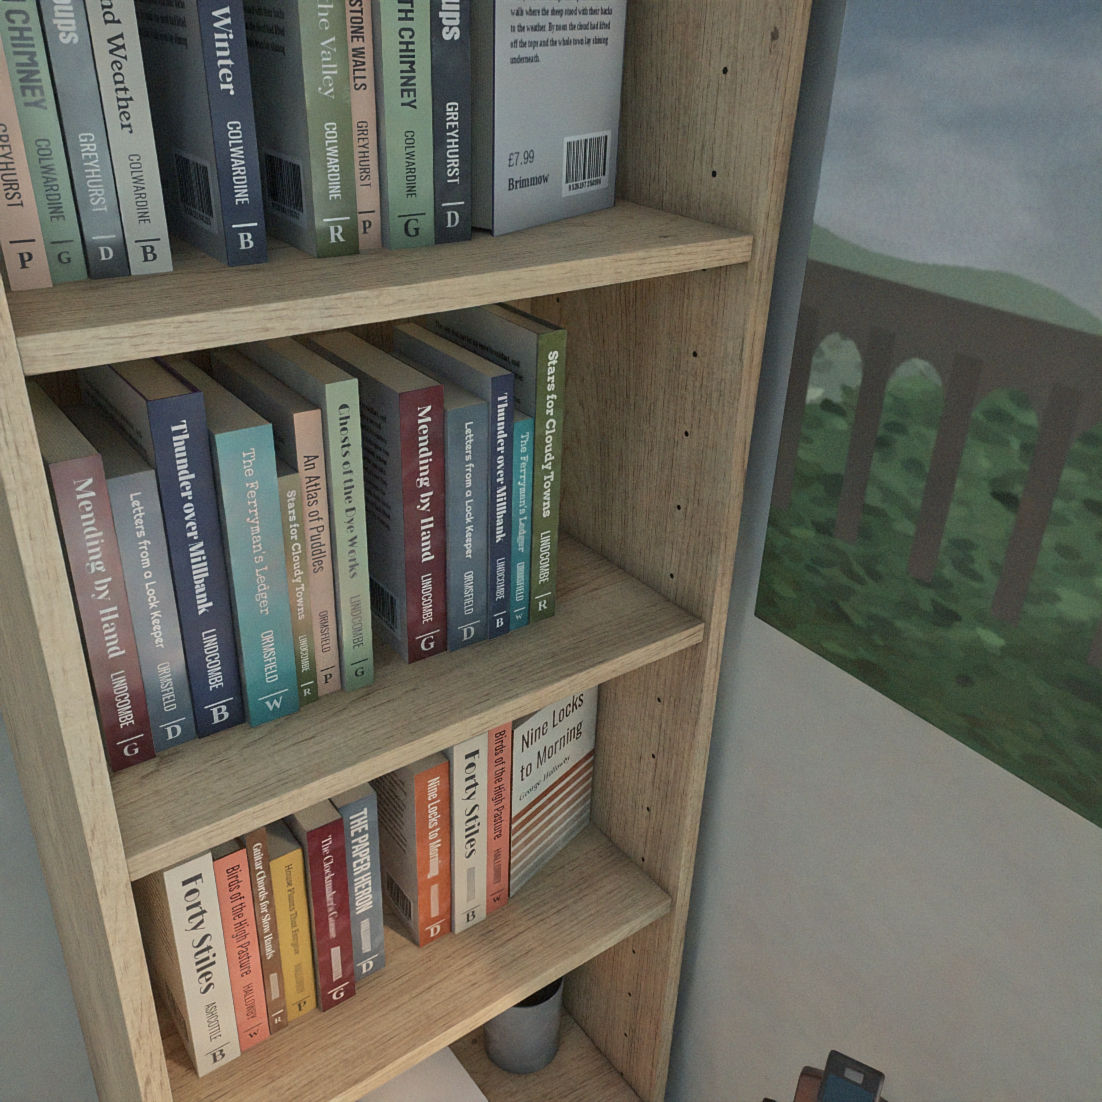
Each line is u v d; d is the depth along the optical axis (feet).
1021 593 2.086
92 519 1.983
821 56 2.277
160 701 2.245
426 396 2.319
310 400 2.219
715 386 2.566
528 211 2.306
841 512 2.402
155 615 2.156
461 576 2.581
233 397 2.219
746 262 2.384
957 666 2.256
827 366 2.326
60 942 3.083
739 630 2.965
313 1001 2.911
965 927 2.581
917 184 2.039
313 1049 2.815
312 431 2.188
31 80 1.666
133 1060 2.215
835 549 2.446
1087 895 2.283
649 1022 3.632
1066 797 2.128
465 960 3.077
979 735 2.258
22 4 1.622
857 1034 3.009
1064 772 2.116
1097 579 1.953
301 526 2.251
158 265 1.879
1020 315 1.940
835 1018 3.069
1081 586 1.982
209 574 2.184
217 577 2.198
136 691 2.185
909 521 2.257
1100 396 1.861
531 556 2.693
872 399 2.252
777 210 2.328
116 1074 2.634
